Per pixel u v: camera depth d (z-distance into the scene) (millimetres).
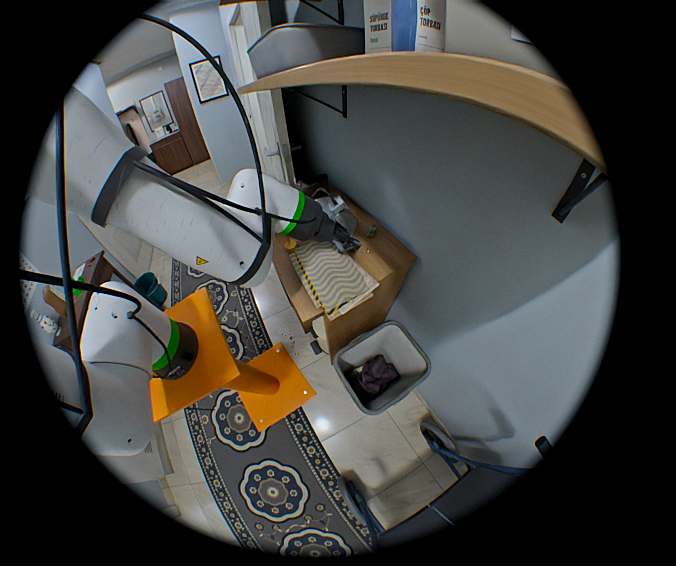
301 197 385
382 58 78
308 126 841
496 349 385
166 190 173
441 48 121
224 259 242
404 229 589
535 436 240
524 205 240
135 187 143
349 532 437
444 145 342
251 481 667
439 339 616
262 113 1118
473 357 475
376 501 565
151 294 1350
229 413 944
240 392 1027
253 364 1150
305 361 1168
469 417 543
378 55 79
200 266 234
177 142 3397
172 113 3131
